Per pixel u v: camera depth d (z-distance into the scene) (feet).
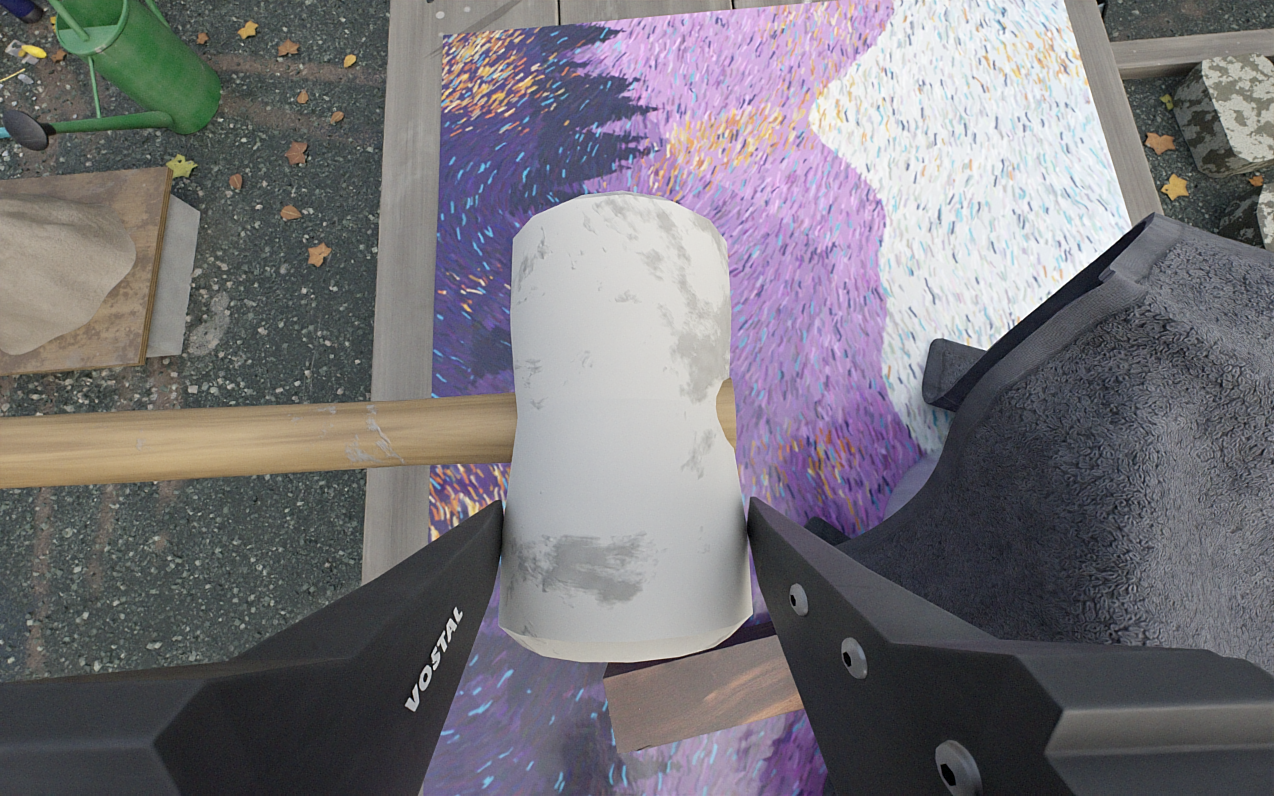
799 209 1.240
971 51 1.318
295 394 4.221
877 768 0.242
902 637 0.230
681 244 0.402
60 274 3.825
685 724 0.918
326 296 4.400
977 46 1.321
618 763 0.999
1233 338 0.473
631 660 0.334
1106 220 1.207
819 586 0.287
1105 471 0.480
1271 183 4.028
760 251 1.220
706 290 0.411
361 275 4.428
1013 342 0.898
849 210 1.235
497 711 1.027
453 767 1.008
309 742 0.193
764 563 0.365
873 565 0.797
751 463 1.114
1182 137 4.443
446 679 0.303
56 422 0.498
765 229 1.232
